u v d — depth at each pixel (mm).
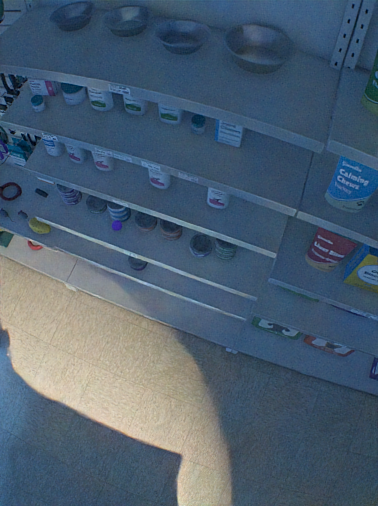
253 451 2029
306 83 902
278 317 1714
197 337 2301
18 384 2176
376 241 1039
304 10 839
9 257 2357
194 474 1979
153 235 1673
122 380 2203
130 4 1011
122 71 915
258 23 935
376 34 801
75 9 1021
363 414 2086
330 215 1070
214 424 2099
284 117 851
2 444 2015
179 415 2122
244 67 899
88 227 1690
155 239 1665
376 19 761
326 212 1074
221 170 1128
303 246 1408
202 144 1166
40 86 1229
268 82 899
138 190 1431
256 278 1595
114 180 1450
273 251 1335
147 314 2218
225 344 2148
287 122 845
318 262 1333
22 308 2370
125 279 2300
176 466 1999
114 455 2022
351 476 1927
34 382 2185
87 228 1688
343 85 878
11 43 998
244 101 870
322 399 2139
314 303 1737
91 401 2149
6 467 1954
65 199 1692
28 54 966
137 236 1671
